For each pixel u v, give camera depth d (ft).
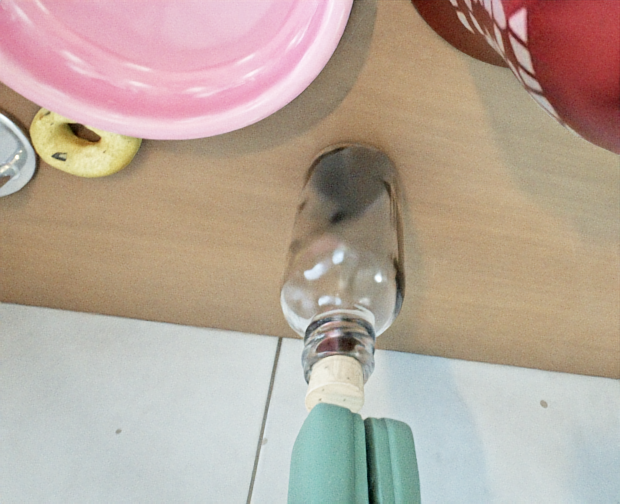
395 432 0.398
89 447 0.657
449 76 0.685
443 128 0.718
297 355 0.856
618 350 0.963
